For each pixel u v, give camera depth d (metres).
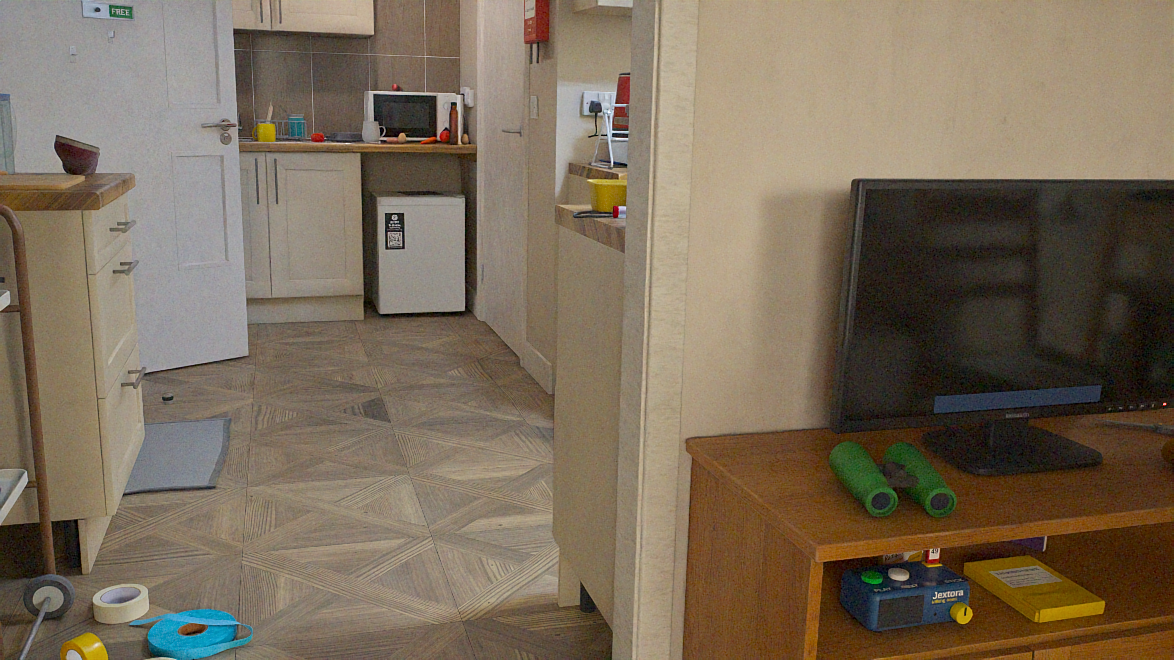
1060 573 1.595
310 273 5.140
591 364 2.005
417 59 5.624
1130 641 1.429
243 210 4.986
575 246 2.081
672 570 1.673
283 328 5.075
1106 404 1.605
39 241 2.248
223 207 4.306
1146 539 1.732
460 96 5.266
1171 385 1.634
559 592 2.316
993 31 1.650
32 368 2.121
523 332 4.412
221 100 4.207
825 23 1.564
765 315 1.640
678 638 1.720
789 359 1.669
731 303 1.617
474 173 5.431
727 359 1.637
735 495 1.477
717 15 1.512
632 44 1.581
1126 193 1.520
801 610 1.299
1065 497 1.409
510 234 4.648
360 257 5.187
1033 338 1.533
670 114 1.509
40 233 2.245
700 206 1.567
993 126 1.687
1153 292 1.579
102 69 3.856
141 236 4.064
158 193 4.085
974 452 1.543
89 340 2.320
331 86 5.526
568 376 2.171
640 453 1.625
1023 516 1.338
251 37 5.361
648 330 1.580
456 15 5.634
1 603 2.278
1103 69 1.725
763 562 1.398
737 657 1.493
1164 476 1.501
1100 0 1.695
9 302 2.046
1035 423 1.746
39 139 3.738
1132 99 1.755
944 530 1.287
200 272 4.265
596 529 2.016
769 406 1.677
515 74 4.429
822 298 1.663
